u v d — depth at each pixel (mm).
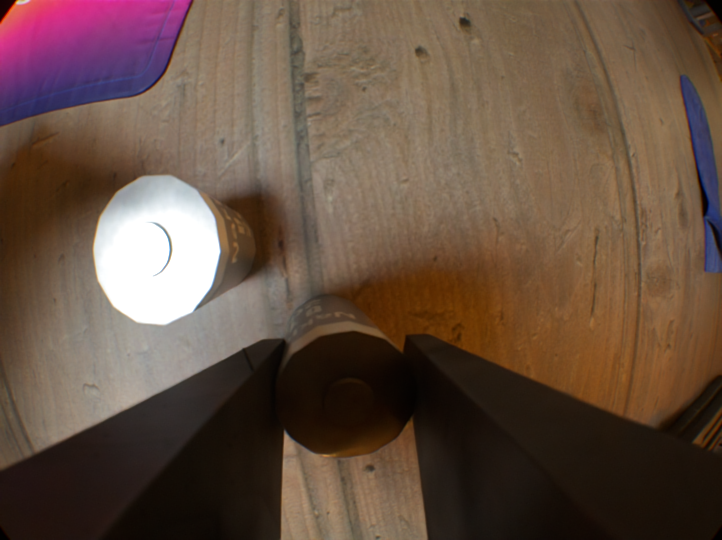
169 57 110
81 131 106
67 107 102
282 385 72
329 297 125
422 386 73
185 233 66
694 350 194
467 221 140
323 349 73
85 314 114
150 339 121
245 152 122
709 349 205
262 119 122
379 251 134
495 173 141
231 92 119
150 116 113
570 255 152
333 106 127
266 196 125
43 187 104
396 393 76
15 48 81
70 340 113
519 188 144
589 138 150
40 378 109
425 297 139
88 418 116
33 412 108
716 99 200
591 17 149
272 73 121
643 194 162
